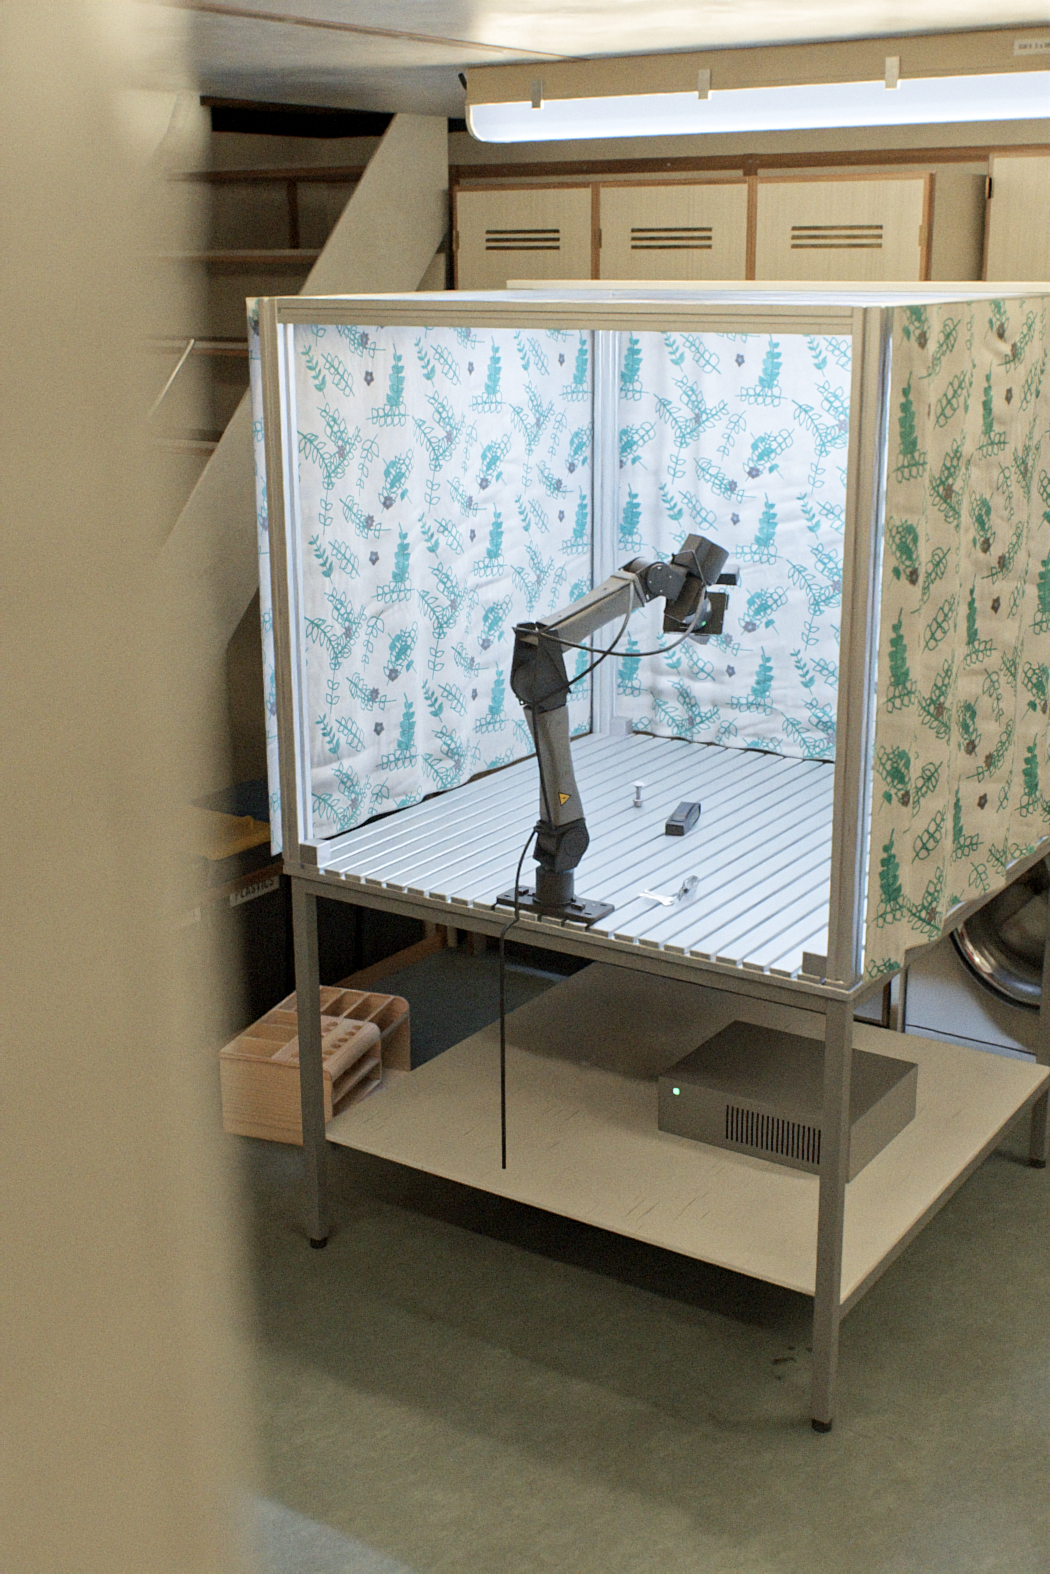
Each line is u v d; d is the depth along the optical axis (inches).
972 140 165.43
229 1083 153.09
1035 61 104.85
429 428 136.68
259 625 200.71
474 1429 115.54
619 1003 157.79
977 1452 113.03
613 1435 114.87
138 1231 10.23
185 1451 10.85
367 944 188.01
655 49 115.12
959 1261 134.33
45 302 8.73
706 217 157.94
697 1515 107.57
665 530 155.28
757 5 94.57
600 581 157.80
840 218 151.24
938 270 150.00
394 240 170.00
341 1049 152.91
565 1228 139.20
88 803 9.44
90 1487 10.22
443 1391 119.41
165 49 113.36
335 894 127.09
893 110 110.49
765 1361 122.41
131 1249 10.20
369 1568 103.41
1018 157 150.96
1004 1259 134.56
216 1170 10.70
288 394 119.87
